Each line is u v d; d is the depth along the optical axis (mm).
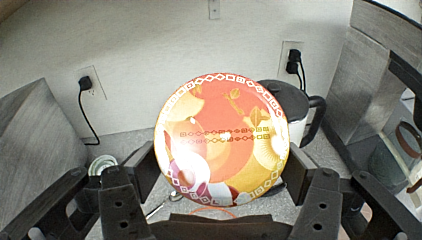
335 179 61
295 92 306
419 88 167
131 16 336
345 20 396
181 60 440
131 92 475
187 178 90
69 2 263
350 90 372
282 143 93
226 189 89
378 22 223
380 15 210
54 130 332
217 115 96
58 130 349
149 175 94
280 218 353
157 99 508
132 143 527
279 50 458
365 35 276
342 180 67
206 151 92
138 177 79
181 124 95
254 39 428
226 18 381
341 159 446
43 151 281
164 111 95
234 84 99
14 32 238
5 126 177
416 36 141
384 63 244
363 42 287
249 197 88
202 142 93
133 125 558
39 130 276
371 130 401
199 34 400
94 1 285
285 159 92
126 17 335
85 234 56
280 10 376
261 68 493
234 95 98
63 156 354
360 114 348
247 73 498
